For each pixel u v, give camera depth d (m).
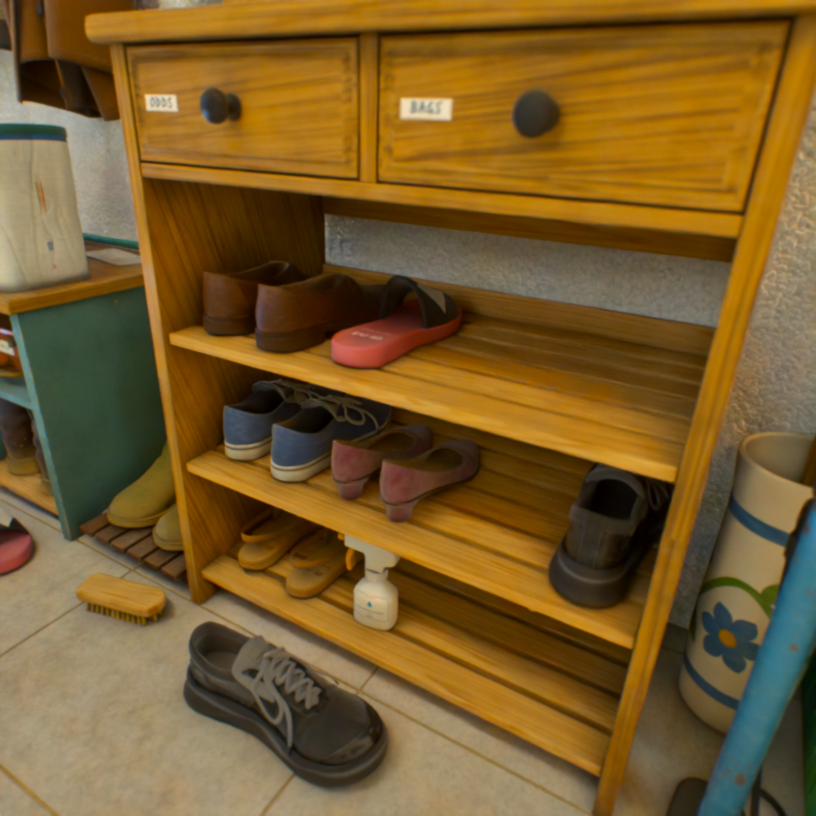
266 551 1.026
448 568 0.727
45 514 1.251
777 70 0.410
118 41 0.674
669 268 0.847
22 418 1.241
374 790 0.755
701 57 0.427
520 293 0.967
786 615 0.518
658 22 0.439
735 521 0.753
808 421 0.825
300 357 0.769
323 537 1.104
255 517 1.050
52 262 1.032
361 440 0.969
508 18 0.461
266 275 0.948
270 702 0.783
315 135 0.604
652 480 0.772
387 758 0.794
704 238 0.784
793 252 0.768
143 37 0.644
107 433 1.183
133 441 1.242
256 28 0.571
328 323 0.822
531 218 0.887
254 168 0.656
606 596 0.663
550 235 0.882
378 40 0.541
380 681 0.904
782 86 0.409
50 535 1.188
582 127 0.480
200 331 0.850
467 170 0.539
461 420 0.644
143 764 0.774
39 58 1.081
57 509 1.152
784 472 0.800
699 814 0.648
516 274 0.960
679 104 0.443
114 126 1.291
